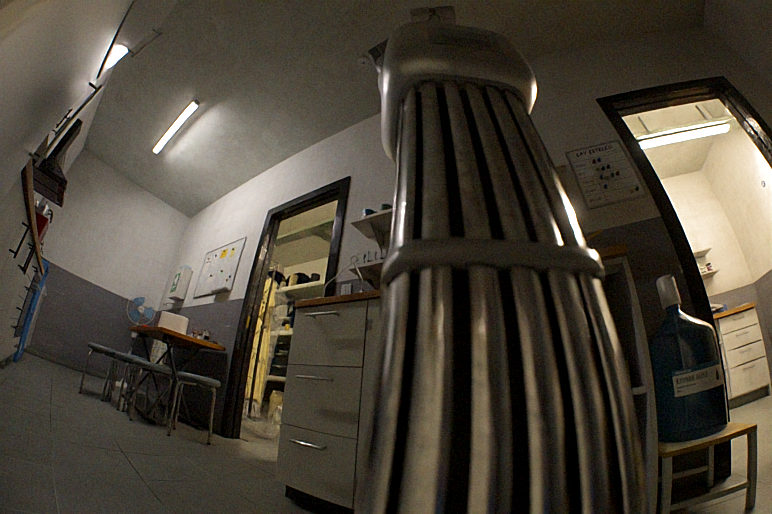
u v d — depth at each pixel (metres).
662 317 0.862
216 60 2.042
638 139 2.006
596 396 0.212
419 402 0.227
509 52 0.512
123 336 3.046
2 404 0.515
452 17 0.994
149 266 3.622
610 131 1.320
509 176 0.367
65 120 1.116
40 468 0.359
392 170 2.122
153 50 1.828
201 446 1.384
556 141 1.498
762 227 1.415
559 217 0.341
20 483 0.240
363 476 0.240
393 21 1.802
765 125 0.677
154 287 3.637
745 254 1.756
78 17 0.246
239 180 3.539
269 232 2.691
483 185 0.386
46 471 0.367
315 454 0.905
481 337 0.250
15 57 0.155
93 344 1.674
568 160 1.394
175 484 0.742
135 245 3.464
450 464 0.200
